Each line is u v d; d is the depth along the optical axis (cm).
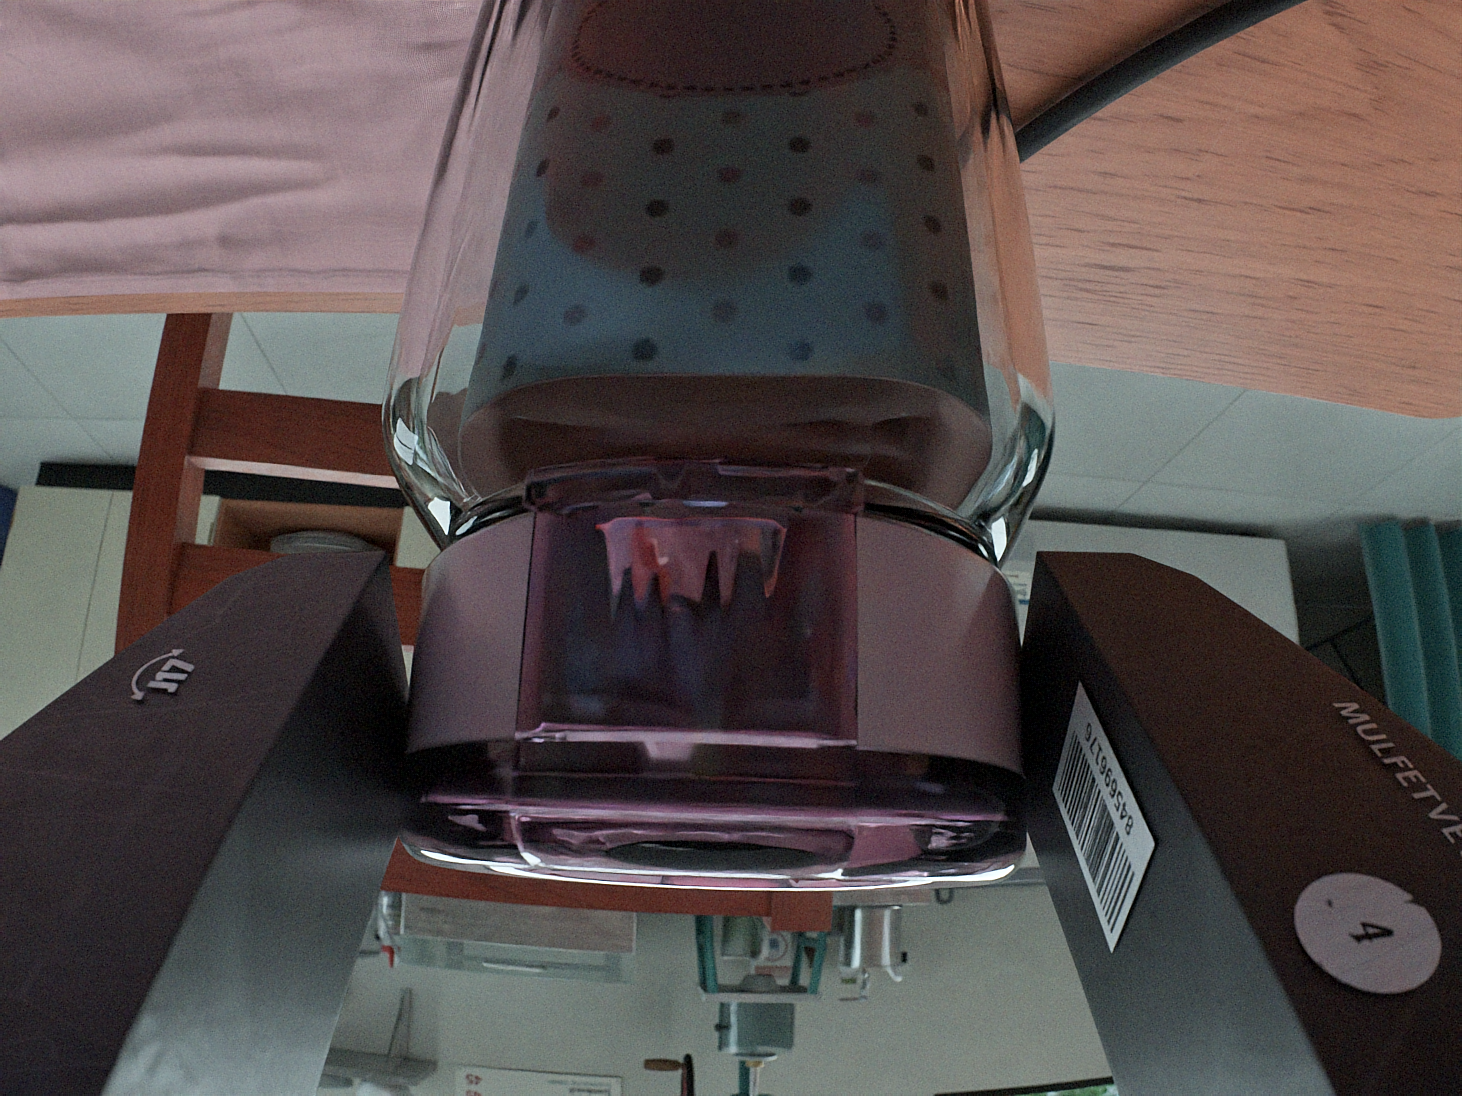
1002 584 9.1
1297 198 19.3
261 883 6.1
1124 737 7.3
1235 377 26.8
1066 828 8.5
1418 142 16.8
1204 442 195.0
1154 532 229.1
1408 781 6.2
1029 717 9.7
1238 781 6.3
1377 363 25.3
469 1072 227.6
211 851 5.5
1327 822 5.9
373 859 8.6
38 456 210.9
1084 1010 249.1
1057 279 23.2
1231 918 5.4
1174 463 205.0
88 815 5.7
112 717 6.7
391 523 220.0
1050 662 9.1
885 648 7.8
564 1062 232.1
